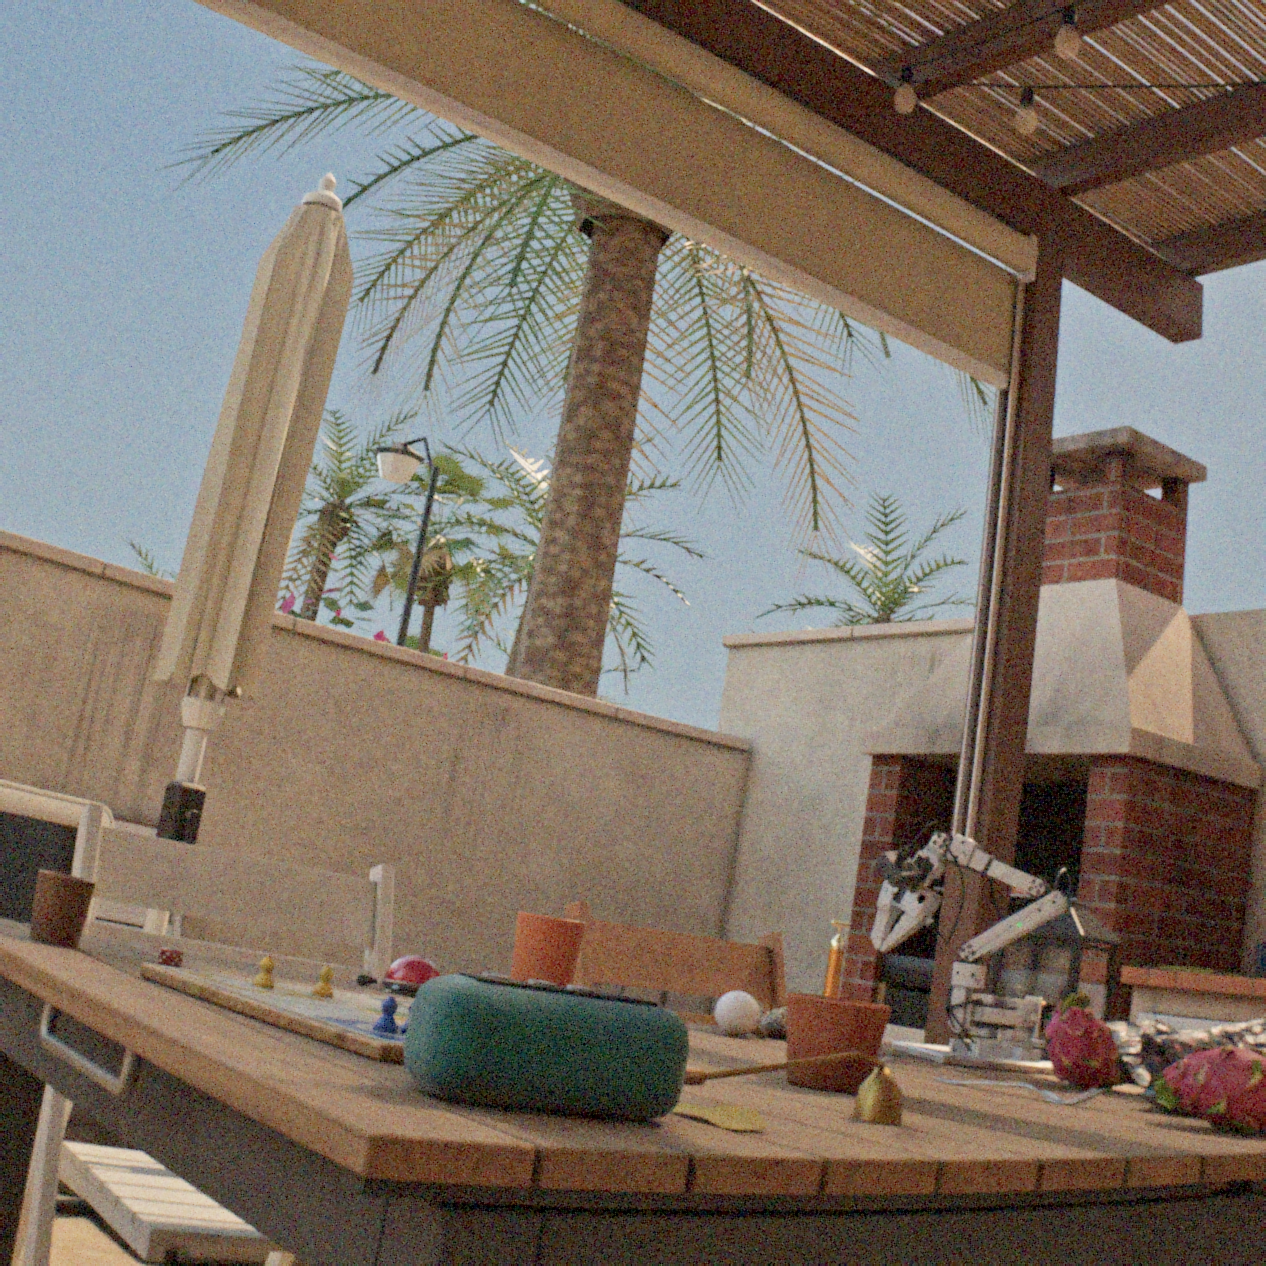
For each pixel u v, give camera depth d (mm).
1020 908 4252
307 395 3675
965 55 2879
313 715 4595
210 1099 955
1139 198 3432
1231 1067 1227
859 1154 860
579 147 2526
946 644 4987
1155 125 3068
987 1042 1810
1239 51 2827
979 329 3042
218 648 3409
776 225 2759
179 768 3378
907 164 2973
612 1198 780
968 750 2844
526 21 2510
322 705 4618
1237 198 3344
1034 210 3172
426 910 4686
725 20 2734
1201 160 3223
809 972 4950
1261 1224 1117
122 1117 1051
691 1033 1695
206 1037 897
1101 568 4155
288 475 3609
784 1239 839
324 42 2271
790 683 5513
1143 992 3353
